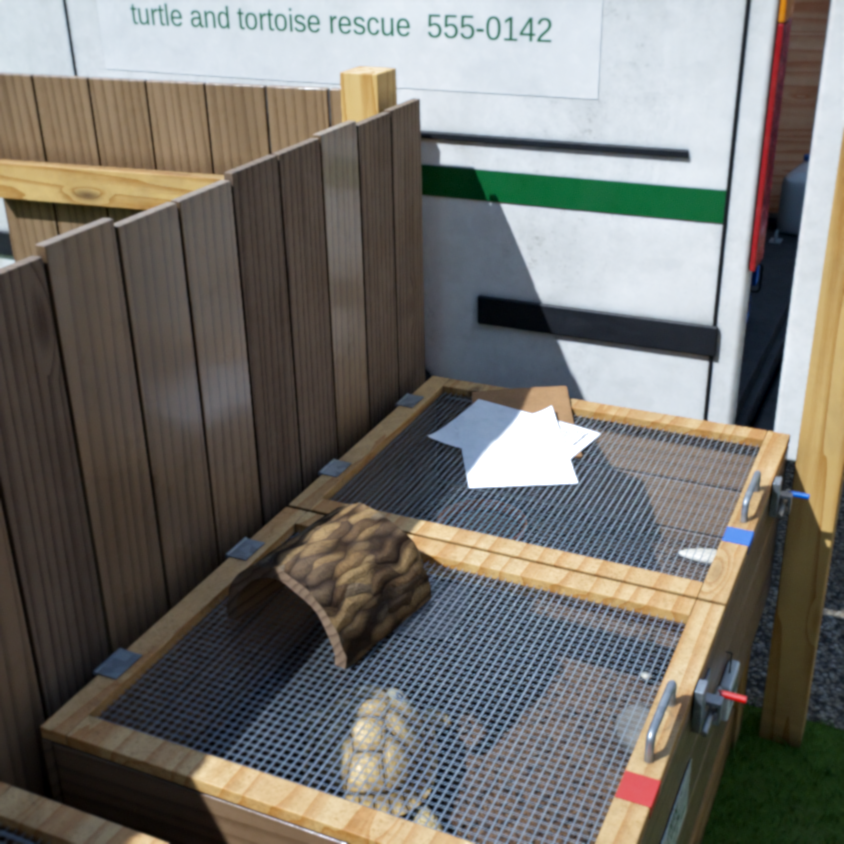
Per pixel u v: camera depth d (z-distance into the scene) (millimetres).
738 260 2439
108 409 1647
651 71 2357
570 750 1908
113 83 2721
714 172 2386
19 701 1580
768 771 2495
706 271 2477
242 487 2020
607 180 2488
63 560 1613
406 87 2597
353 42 2608
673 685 1541
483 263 2695
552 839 1736
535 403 2468
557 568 1884
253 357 1982
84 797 1582
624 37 2353
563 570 1878
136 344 1680
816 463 2269
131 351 1672
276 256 1996
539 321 2679
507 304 2697
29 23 2968
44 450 1539
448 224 2693
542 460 2250
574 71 2423
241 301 1918
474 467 2234
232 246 1866
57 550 1597
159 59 2845
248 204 1889
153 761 1492
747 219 2396
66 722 1565
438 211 2690
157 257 1692
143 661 1682
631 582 1846
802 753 2522
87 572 1666
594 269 2584
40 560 1569
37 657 1599
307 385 2175
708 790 2286
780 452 2243
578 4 2364
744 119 2319
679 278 2509
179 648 1813
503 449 2293
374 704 1778
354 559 1734
